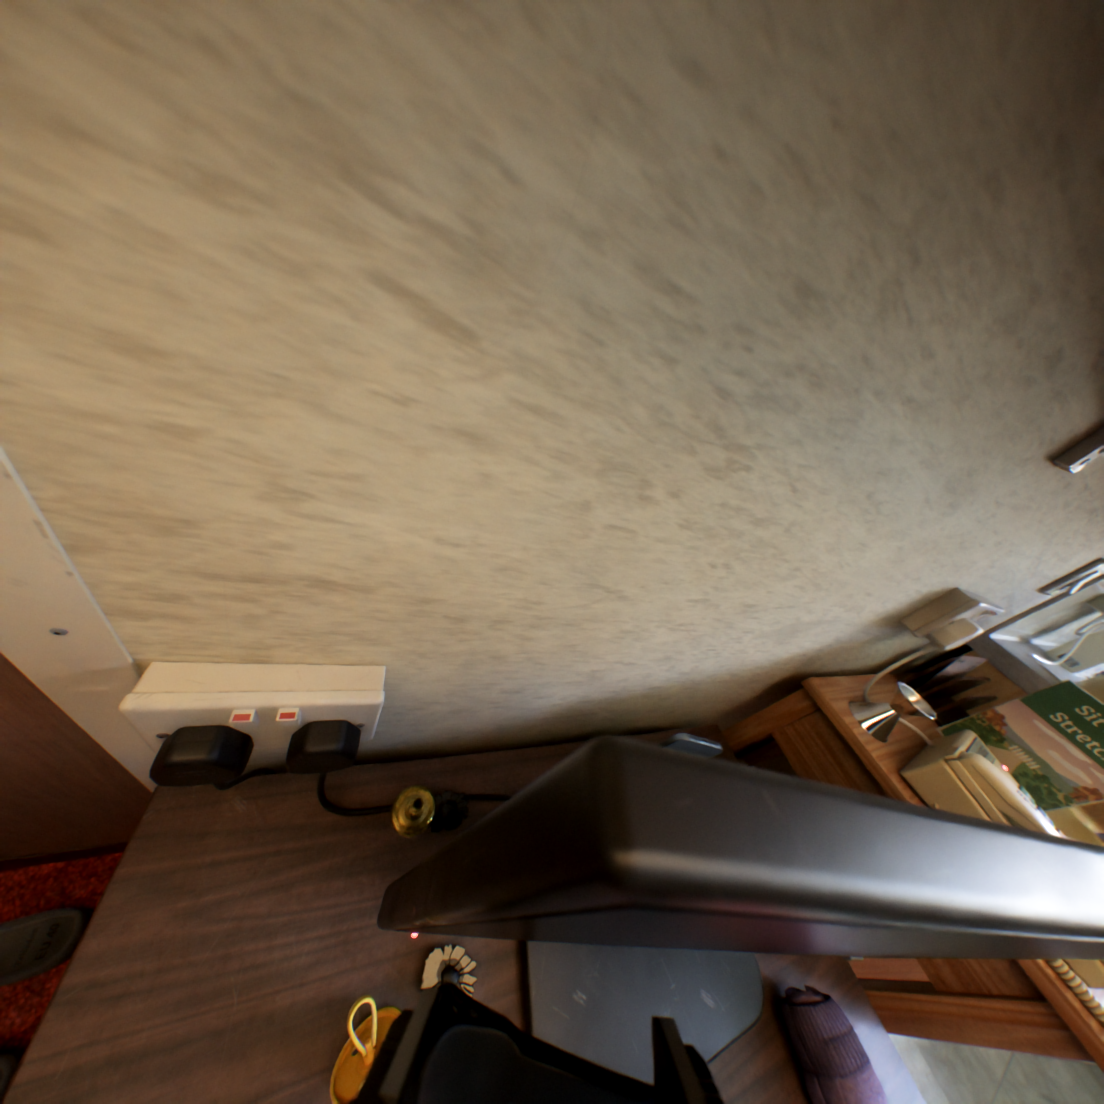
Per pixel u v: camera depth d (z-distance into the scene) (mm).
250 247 97
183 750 203
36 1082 186
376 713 258
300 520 163
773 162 109
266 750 335
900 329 162
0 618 160
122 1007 213
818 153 109
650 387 155
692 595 302
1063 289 166
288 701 222
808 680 541
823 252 131
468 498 176
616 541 226
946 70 102
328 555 182
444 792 369
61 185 81
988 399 210
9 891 489
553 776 79
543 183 101
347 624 225
